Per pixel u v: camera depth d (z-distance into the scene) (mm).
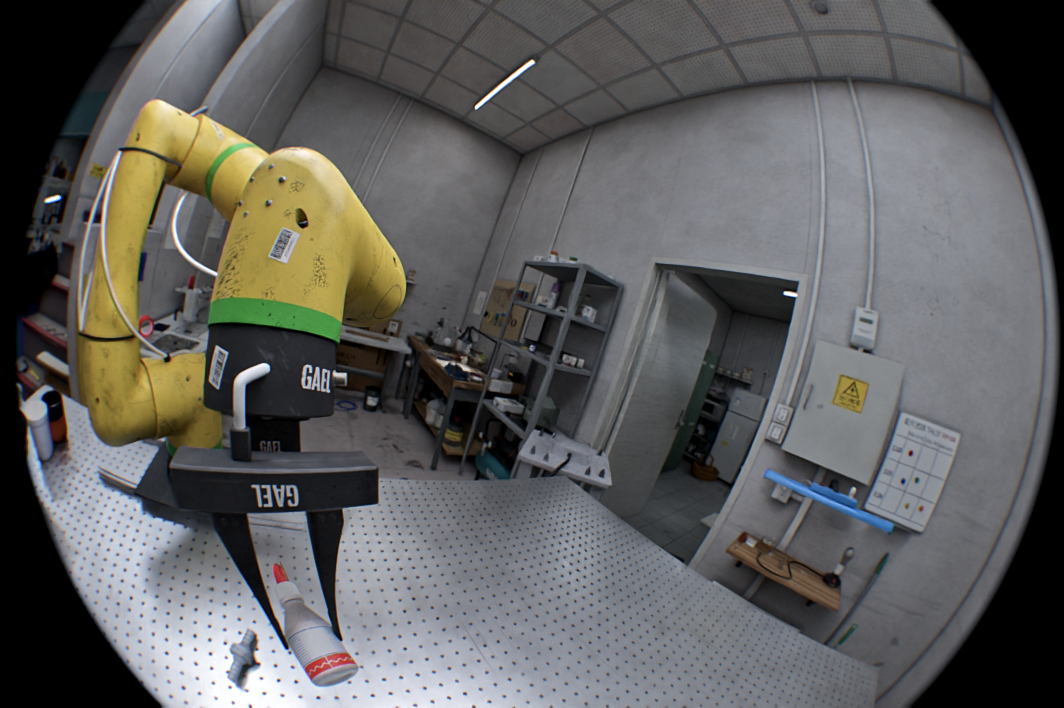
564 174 3035
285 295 146
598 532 803
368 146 2842
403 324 3644
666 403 2398
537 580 552
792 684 210
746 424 4069
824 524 871
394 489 709
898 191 738
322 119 2427
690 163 1855
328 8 1262
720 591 574
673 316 2162
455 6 1447
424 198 3399
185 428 299
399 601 387
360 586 381
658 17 1219
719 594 561
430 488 777
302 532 425
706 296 4440
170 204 864
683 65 1585
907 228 723
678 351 2314
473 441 2908
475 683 270
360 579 396
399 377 3758
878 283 878
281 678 139
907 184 682
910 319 728
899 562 472
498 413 2275
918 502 511
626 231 2232
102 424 120
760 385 4533
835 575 667
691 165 1847
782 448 1056
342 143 2663
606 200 2466
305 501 127
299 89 1999
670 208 1948
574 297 1909
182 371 299
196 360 341
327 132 2518
